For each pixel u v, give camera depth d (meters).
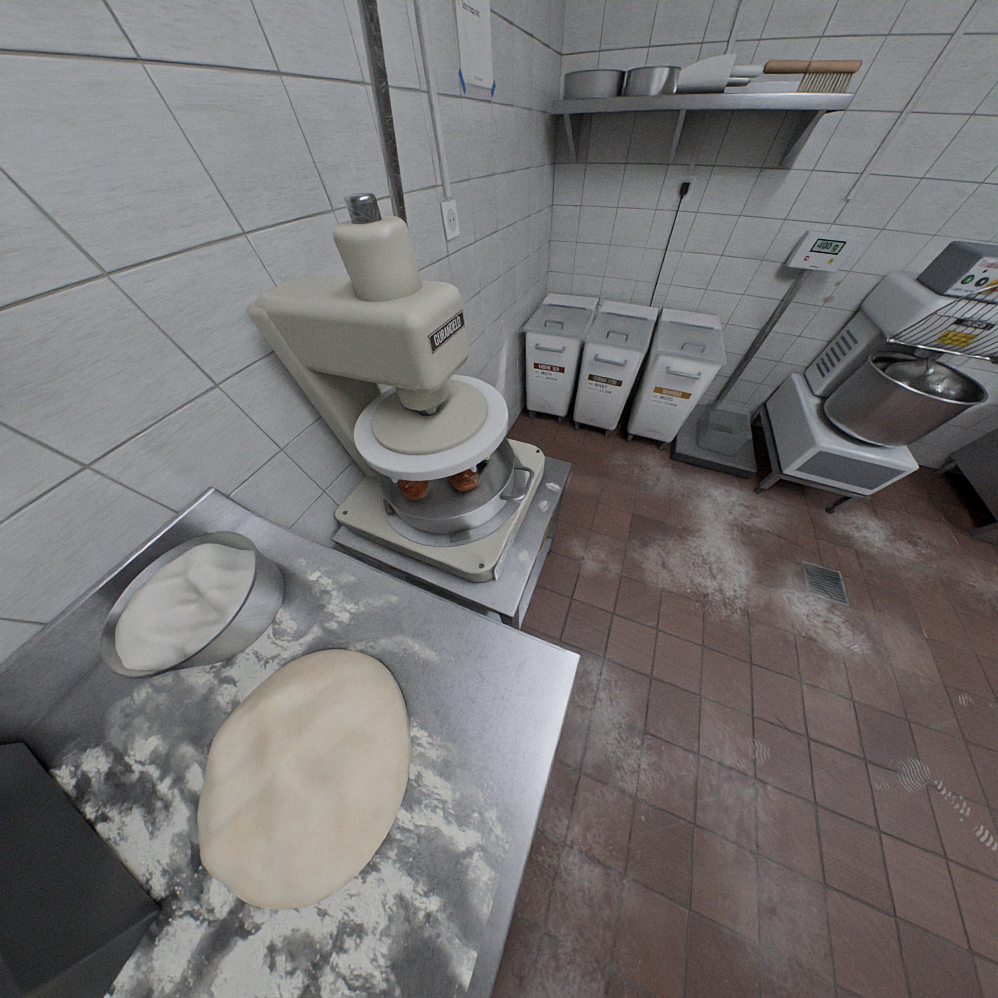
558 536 1.445
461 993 0.208
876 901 0.710
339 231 0.277
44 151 0.231
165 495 0.400
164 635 0.329
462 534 0.610
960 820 0.788
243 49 0.318
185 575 0.364
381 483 0.624
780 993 0.634
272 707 0.274
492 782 0.288
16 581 0.293
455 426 0.490
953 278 0.862
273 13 0.328
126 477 0.355
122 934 0.204
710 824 0.825
